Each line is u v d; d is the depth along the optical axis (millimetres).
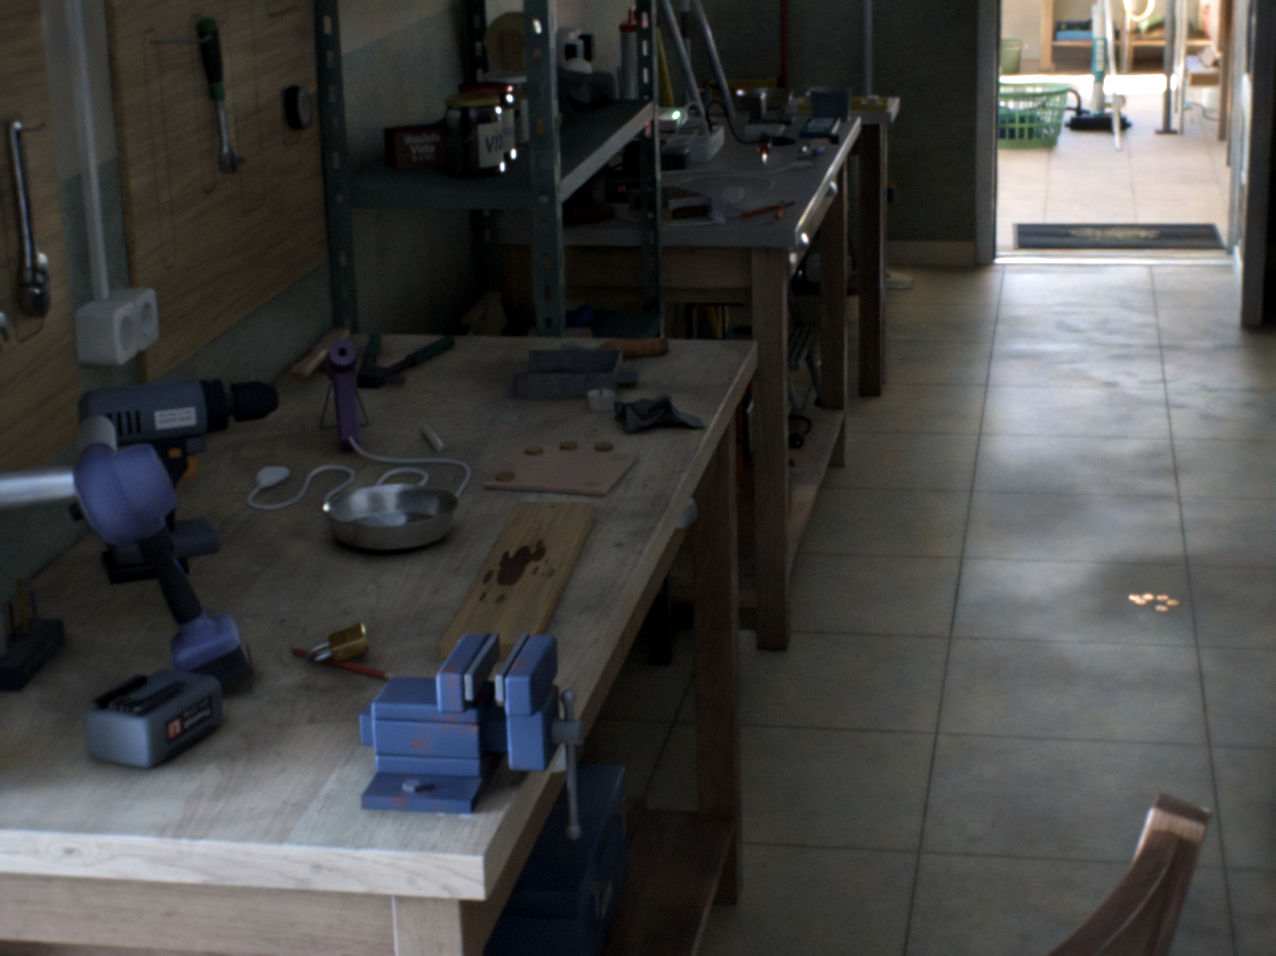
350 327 3731
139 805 2024
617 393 3249
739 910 3677
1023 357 6836
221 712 2176
